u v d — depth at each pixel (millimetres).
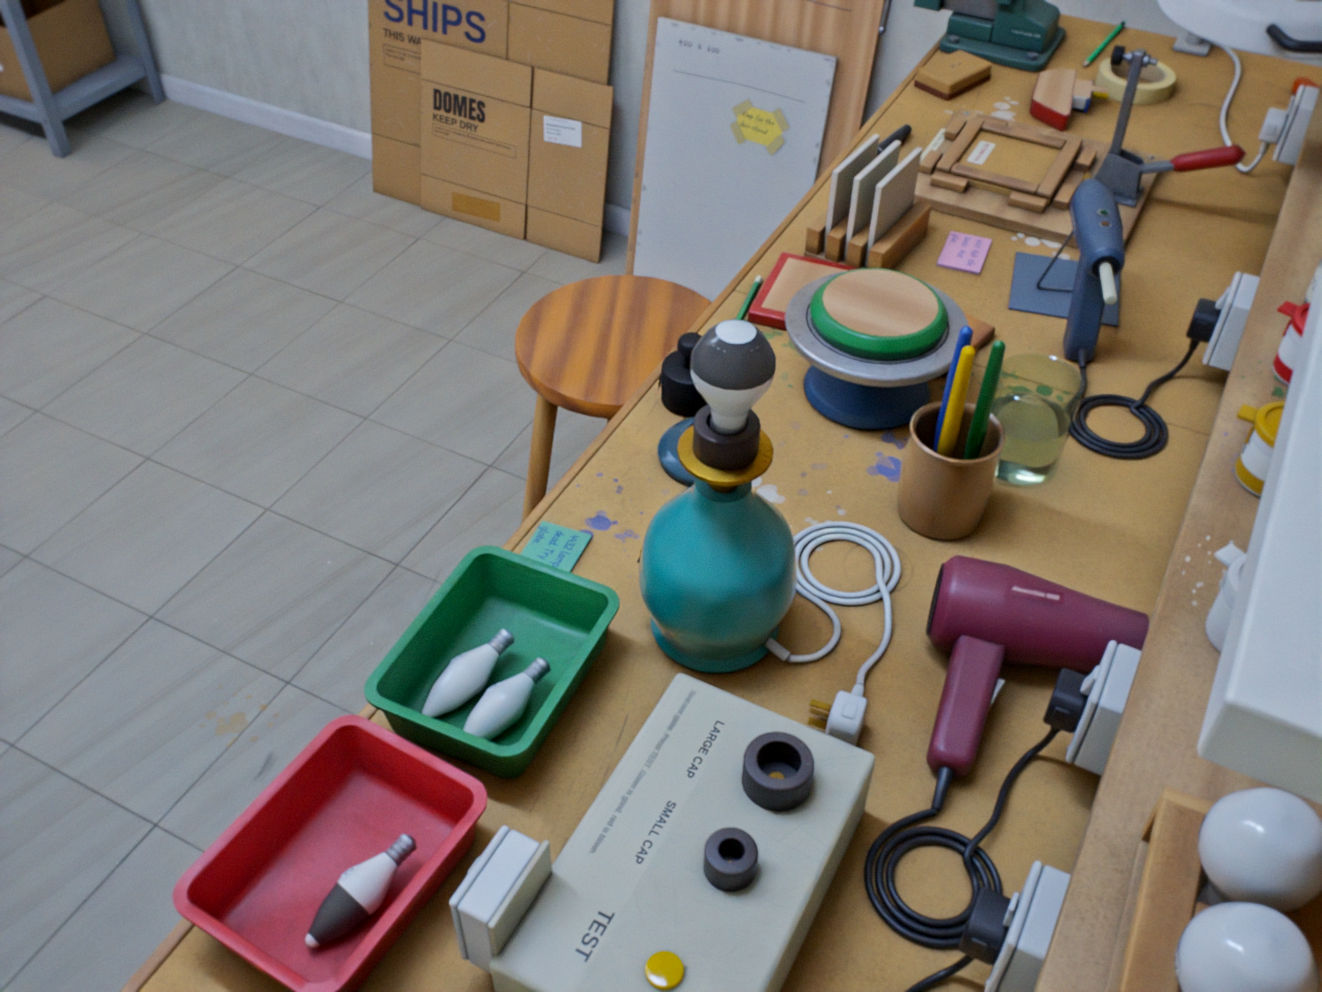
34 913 1781
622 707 998
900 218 1462
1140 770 737
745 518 942
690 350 1217
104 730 2008
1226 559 792
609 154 2964
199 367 2686
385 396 2623
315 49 3200
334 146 3370
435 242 3049
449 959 846
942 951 854
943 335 1212
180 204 3163
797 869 814
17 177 3249
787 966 817
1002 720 994
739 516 939
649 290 1839
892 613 1073
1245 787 729
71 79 3368
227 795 1924
